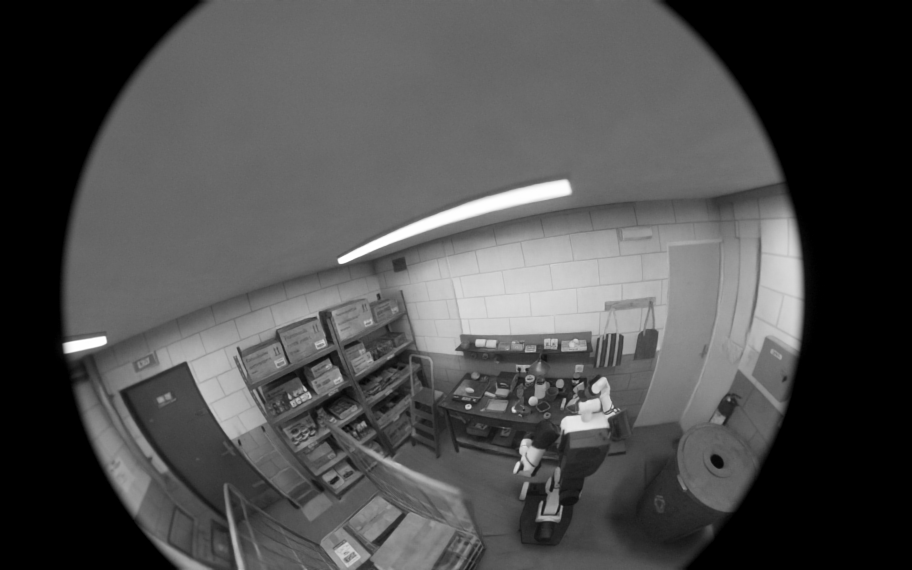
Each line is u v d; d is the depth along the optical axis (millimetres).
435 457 1908
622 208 941
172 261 182
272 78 56
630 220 923
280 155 175
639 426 1022
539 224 1436
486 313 1958
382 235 1032
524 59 87
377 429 1903
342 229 724
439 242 2054
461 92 158
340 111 149
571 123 201
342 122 171
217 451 681
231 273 585
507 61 96
